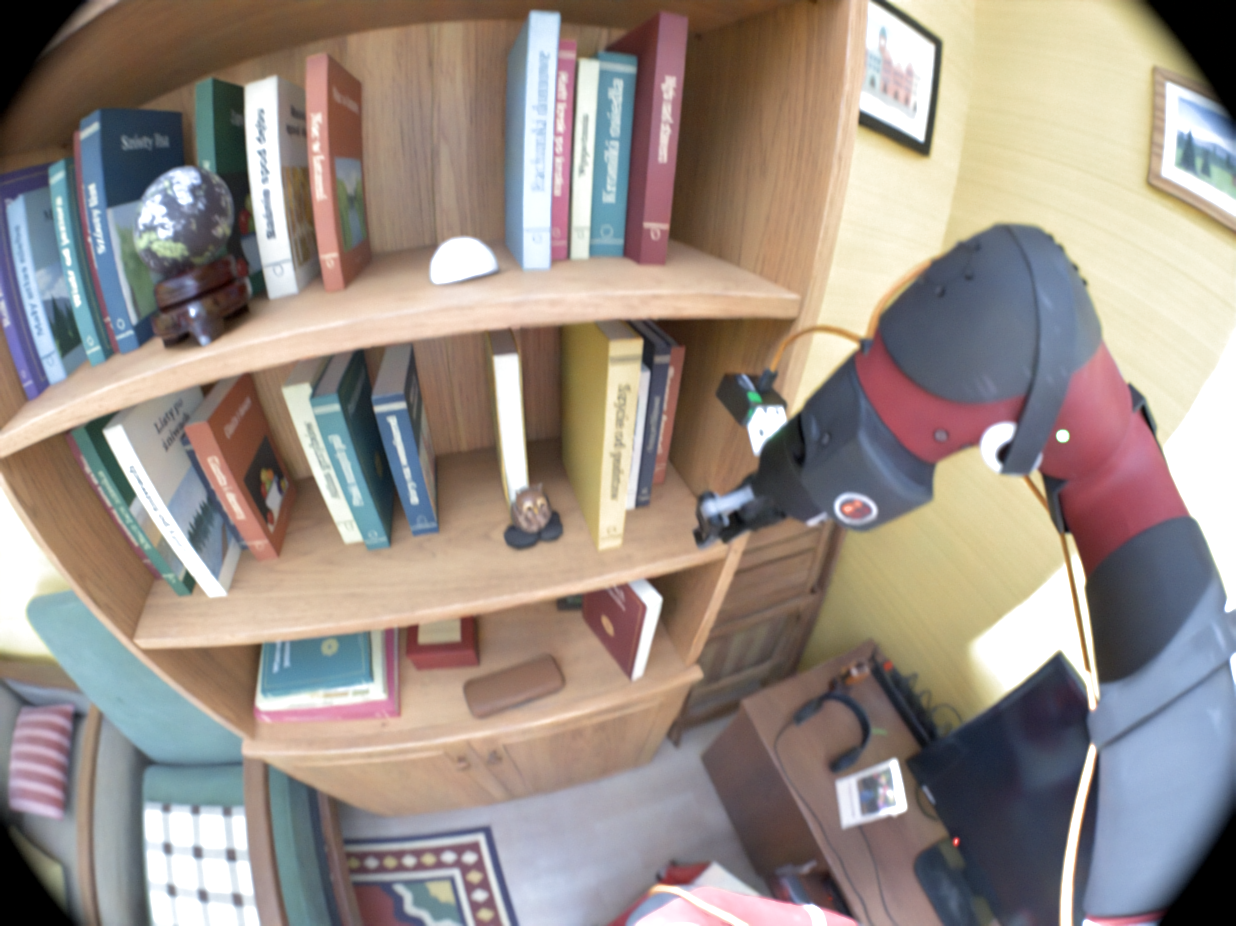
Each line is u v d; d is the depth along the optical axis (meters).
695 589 0.607
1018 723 0.411
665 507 0.546
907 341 0.170
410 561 0.448
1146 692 0.069
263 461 0.421
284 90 0.191
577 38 0.324
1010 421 0.151
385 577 0.426
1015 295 0.119
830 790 0.663
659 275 0.321
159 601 0.332
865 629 1.050
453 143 0.366
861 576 1.058
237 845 0.451
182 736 0.557
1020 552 0.604
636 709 0.695
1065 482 0.163
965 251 0.141
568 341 0.464
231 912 0.316
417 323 0.240
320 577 0.413
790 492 0.268
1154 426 0.120
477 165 0.391
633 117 0.297
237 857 0.429
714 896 0.287
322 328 0.218
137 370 0.180
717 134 0.359
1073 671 0.338
